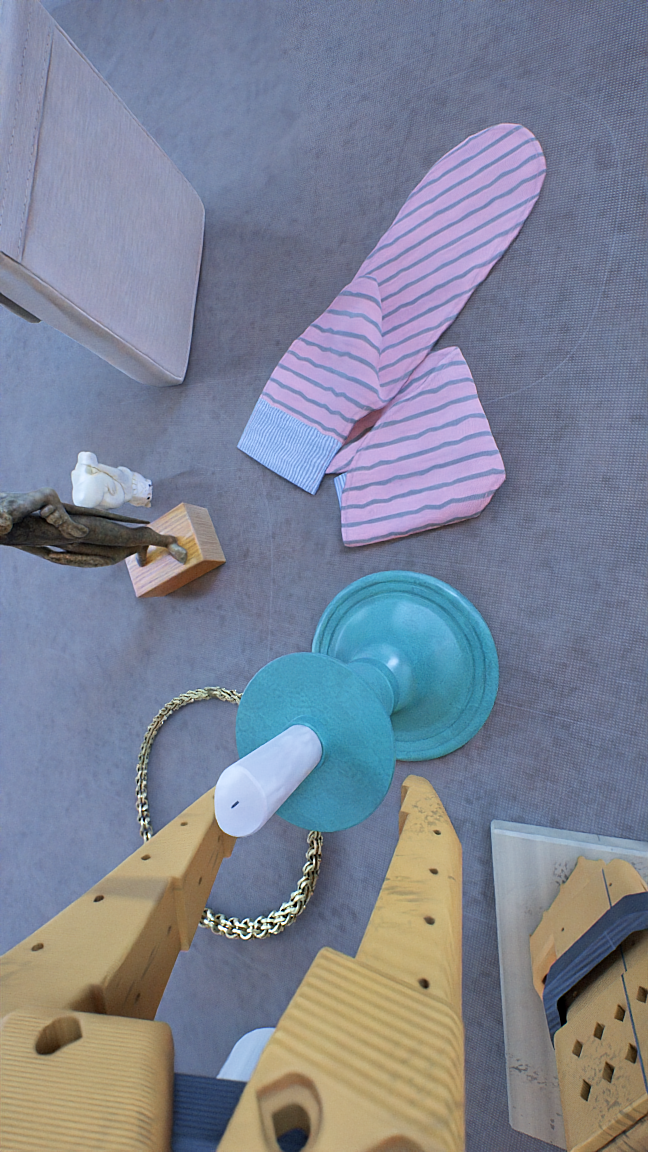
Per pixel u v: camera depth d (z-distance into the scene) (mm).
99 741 310
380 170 239
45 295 198
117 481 263
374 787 106
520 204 207
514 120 212
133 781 296
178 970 275
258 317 268
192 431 286
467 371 208
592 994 119
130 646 302
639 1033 97
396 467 223
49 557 198
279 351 261
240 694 259
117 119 214
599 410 193
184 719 280
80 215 204
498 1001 200
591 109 198
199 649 277
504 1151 196
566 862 182
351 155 247
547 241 204
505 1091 197
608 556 189
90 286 214
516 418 207
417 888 71
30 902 335
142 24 319
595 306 195
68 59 189
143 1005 65
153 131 312
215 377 280
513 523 205
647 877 170
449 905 68
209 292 285
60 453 339
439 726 207
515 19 213
